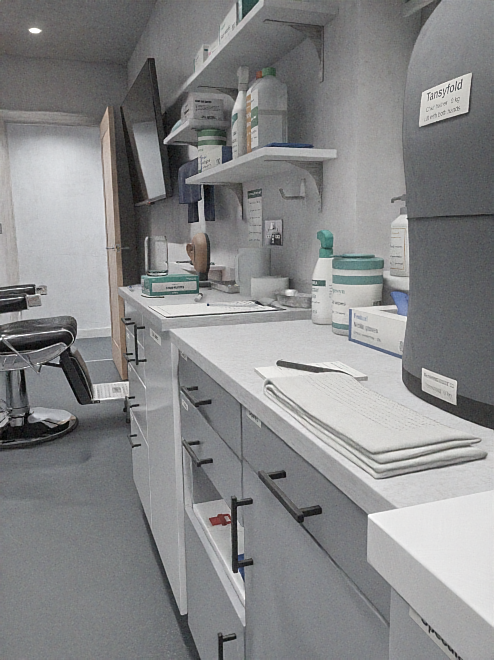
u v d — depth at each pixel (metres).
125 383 3.531
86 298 6.045
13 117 4.454
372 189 1.396
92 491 2.457
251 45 1.622
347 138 1.404
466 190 0.625
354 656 0.596
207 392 1.109
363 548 0.562
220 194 2.452
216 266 2.438
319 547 0.662
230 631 1.068
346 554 0.597
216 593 1.152
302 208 1.678
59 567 1.901
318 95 1.534
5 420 3.148
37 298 2.878
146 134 3.165
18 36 3.990
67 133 5.730
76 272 5.969
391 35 1.348
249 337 1.212
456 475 0.519
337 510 0.610
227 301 1.684
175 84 3.105
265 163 1.567
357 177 1.378
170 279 1.871
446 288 0.678
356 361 0.976
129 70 4.589
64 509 2.300
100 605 1.704
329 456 0.574
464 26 0.618
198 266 2.124
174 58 3.084
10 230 4.574
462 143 0.619
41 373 4.561
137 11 3.565
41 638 1.569
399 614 0.416
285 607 0.781
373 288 1.185
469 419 0.661
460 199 0.635
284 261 1.834
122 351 4.266
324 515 0.642
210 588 1.200
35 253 5.807
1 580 1.835
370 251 1.422
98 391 3.363
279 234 1.838
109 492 2.446
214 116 2.250
